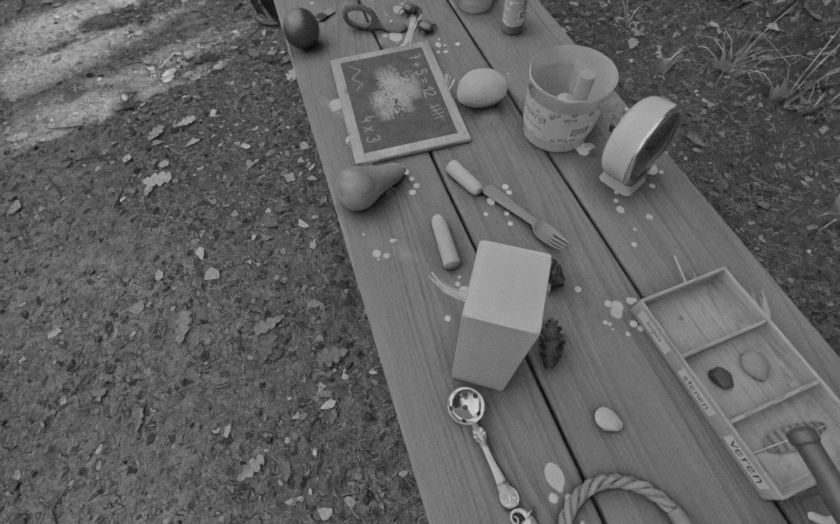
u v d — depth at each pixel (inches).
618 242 24.57
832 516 14.86
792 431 15.89
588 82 25.43
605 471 19.00
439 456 19.64
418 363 21.77
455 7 36.39
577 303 22.89
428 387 21.16
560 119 25.35
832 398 18.91
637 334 21.91
